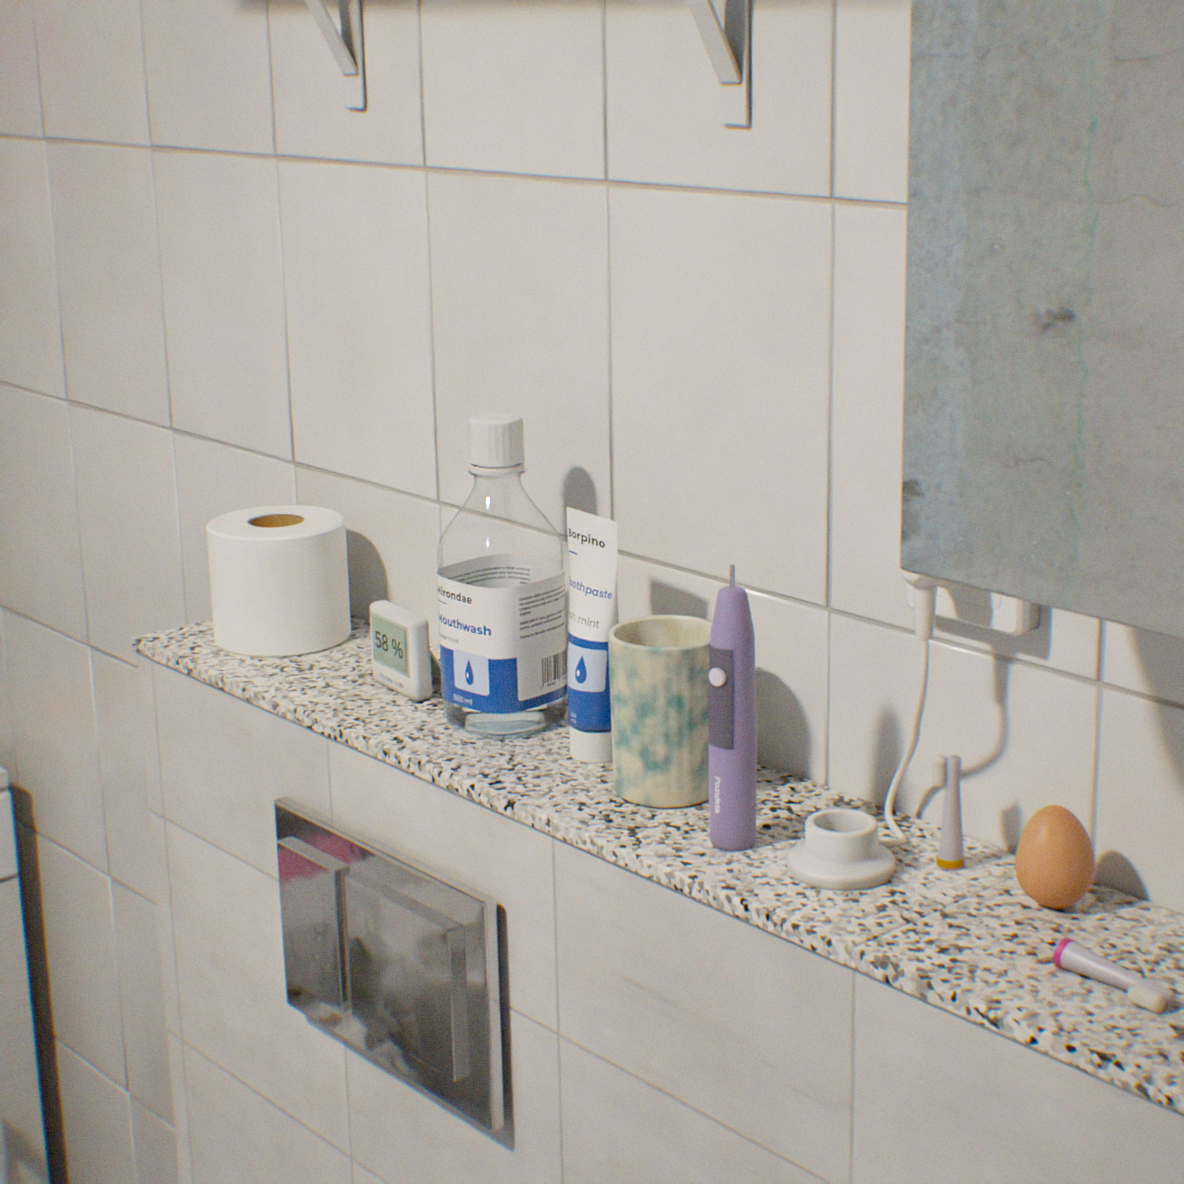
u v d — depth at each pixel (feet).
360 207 5.265
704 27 4.106
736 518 4.422
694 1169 4.085
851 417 4.114
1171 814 3.706
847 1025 3.670
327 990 4.897
